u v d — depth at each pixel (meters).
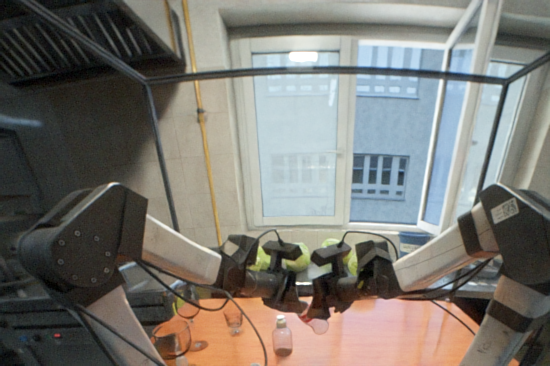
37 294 1.211
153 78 0.736
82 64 1.257
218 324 1.031
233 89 1.555
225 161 1.696
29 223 1.901
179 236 0.340
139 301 1.188
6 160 1.612
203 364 0.793
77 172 1.694
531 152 1.641
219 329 0.993
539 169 1.634
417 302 1.242
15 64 1.212
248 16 1.275
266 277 0.549
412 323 1.038
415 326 1.015
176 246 0.340
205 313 1.130
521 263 0.235
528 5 1.137
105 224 0.230
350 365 0.788
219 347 0.879
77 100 1.428
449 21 1.278
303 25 1.352
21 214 1.506
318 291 0.552
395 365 0.788
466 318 1.097
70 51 1.187
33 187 1.577
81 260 0.219
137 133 1.566
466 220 0.285
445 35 1.354
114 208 0.234
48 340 1.332
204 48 1.307
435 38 1.367
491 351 0.314
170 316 1.245
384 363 0.797
